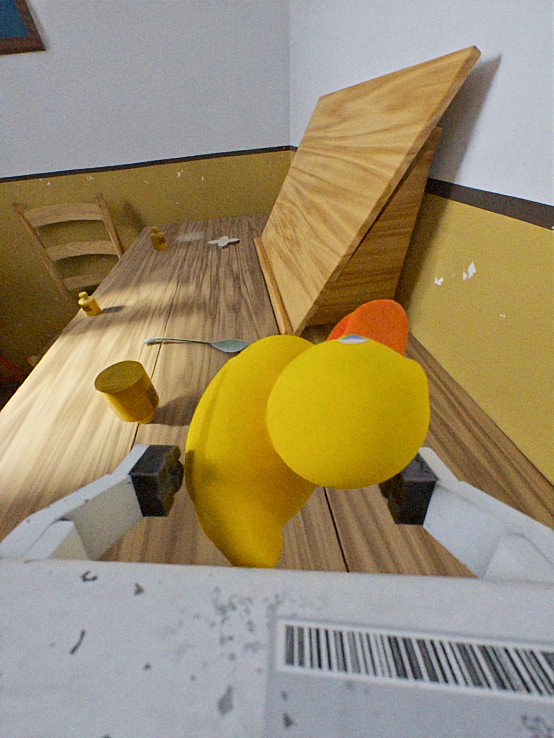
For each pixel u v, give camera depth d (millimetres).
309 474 69
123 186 1074
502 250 264
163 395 371
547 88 210
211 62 878
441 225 337
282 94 948
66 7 774
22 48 806
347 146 409
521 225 243
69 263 1248
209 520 83
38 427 347
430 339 387
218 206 1160
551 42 204
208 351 437
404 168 288
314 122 586
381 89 357
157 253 822
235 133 1004
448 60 256
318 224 437
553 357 232
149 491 81
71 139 963
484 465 264
